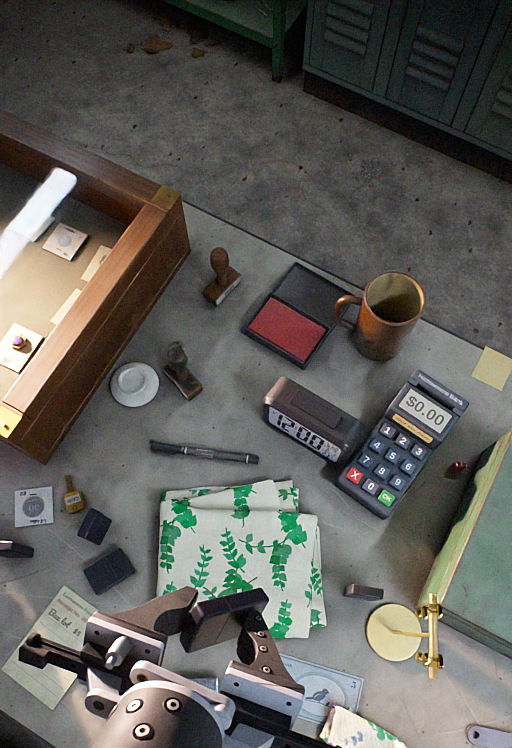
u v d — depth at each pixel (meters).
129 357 0.688
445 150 1.688
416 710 0.576
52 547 0.623
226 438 0.659
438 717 0.575
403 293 0.641
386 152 1.704
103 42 1.829
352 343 0.694
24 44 1.827
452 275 1.583
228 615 0.298
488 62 1.402
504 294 1.566
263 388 0.677
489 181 1.674
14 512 0.634
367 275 1.584
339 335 0.697
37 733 0.570
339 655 0.591
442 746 0.567
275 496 0.630
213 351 0.691
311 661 0.590
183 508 0.606
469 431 0.661
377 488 0.606
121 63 1.804
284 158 1.698
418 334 0.697
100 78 1.786
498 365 0.685
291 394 0.593
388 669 0.588
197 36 1.829
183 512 0.606
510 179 1.659
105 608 0.605
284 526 0.611
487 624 0.512
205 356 0.689
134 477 0.646
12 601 0.607
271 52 1.817
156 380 0.672
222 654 0.592
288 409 0.588
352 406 0.670
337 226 1.629
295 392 0.593
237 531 0.610
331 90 1.714
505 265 1.593
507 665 0.589
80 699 0.579
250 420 0.665
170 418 0.666
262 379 0.680
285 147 1.710
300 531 0.613
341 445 0.579
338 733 0.556
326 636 0.597
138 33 1.840
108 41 1.830
